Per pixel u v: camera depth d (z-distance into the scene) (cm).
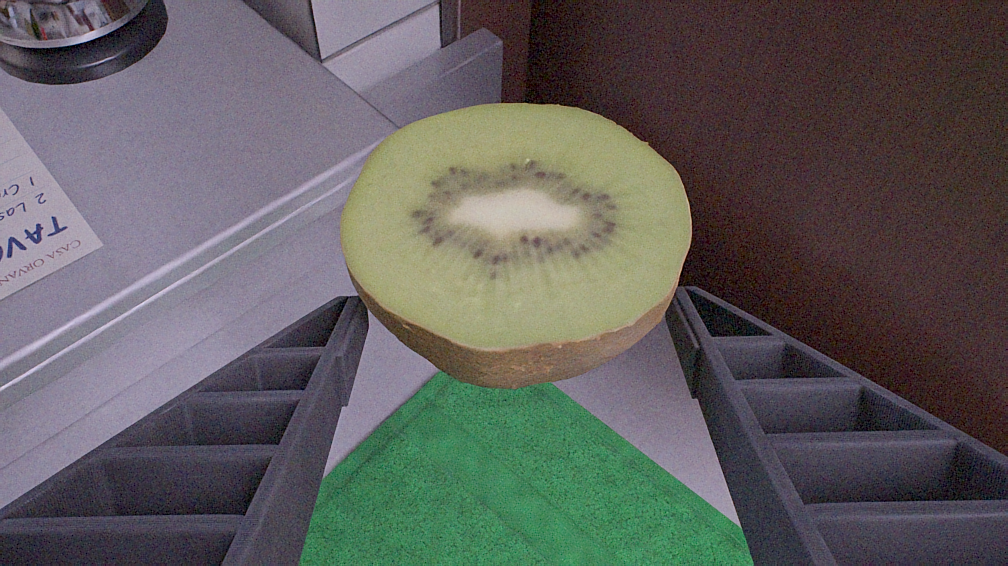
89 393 41.5
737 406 11.6
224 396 12.4
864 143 38.2
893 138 36.9
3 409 32.4
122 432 11.5
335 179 37.8
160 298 34.7
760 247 47.1
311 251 46.9
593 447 41.3
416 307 13.5
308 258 47.1
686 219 14.3
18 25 38.2
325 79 41.0
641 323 13.7
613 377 44.2
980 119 33.4
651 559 38.0
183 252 34.4
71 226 35.0
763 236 46.4
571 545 38.3
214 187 36.6
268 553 9.8
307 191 36.9
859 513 9.3
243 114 39.4
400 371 44.2
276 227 37.0
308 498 11.7
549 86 54.6
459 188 14.8
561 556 38.0
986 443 41.8
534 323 13.3
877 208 39.5
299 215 37.5
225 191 36.5
